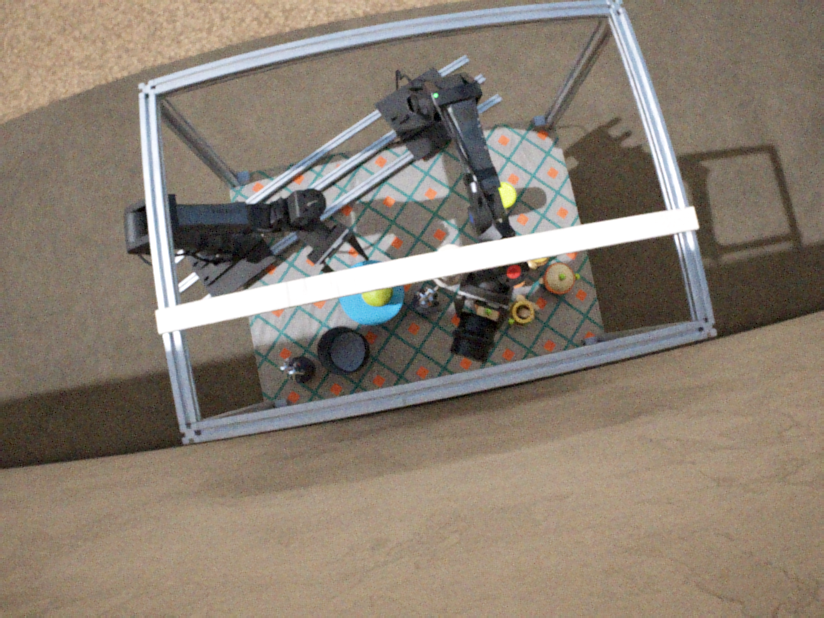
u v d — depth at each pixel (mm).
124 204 2298
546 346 1534
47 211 2296
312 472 1099
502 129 1573
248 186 1559
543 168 1566
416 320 1537
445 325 1536
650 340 935
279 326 1534
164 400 2246
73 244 2286
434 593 412
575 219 1557
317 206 1230
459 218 1555
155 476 1379
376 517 678
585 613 324
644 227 924
